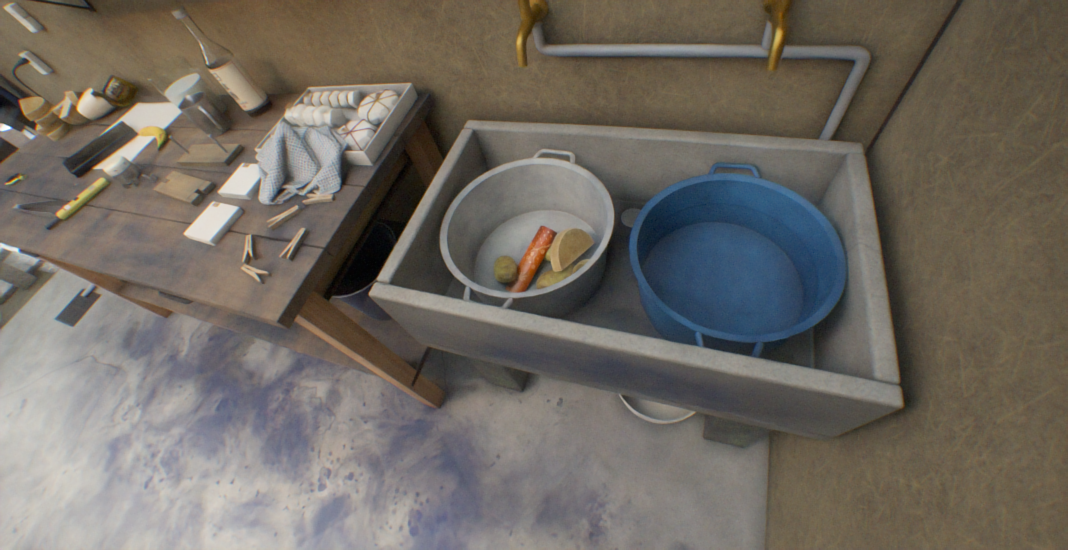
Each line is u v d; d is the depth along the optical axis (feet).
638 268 2.531
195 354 5.632
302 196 2.871
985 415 1.371
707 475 3.694
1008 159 1.444
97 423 5.294
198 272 2.650
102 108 4.372
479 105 3.366
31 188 3.882
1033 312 1.249
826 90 2.408
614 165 3.241
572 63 2.792
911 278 1.956
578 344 2.195
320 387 4.964
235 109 3.866
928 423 1.658
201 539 4.199
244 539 4.123
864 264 2.086
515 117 3.364
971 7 1.761
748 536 3.379
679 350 2.028
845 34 2.126
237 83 3.390
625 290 3.078
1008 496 1.223
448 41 2.926
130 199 3.348
